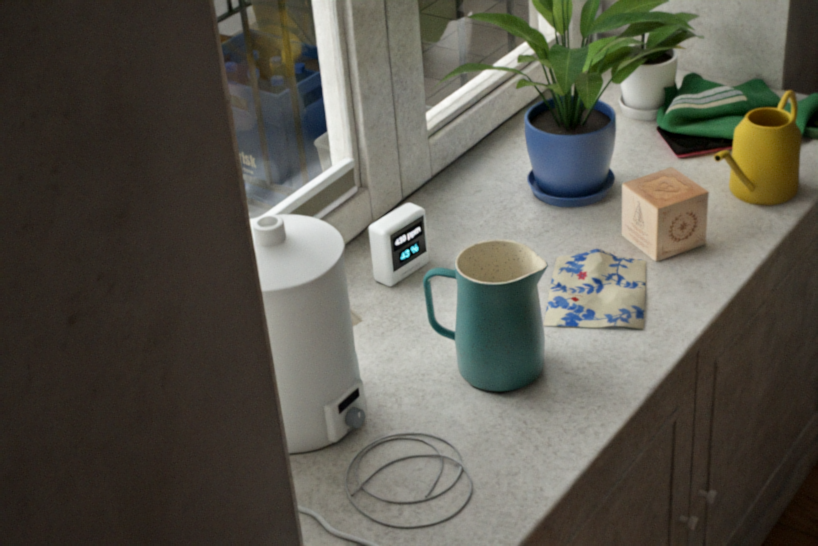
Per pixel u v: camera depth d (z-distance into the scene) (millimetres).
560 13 2022
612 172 2086
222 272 1218
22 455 1077
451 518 1510
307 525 1518
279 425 1360
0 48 949
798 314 2209
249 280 1253
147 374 1173
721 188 2059
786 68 2301
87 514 1160
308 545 1492
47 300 1052
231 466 1311
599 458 1585
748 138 1971
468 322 1647
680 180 1914
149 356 1169
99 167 1058
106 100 1045
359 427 1653
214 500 1304
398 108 1990
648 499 1858
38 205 1018
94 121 1041
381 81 1936
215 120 1154
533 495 1531
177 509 1260
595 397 1667
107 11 1020
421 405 1679
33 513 1105
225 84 1151
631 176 2109
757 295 2003
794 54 2314
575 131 2014
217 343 1240
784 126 1956
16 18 953
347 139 1935
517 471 1566
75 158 1035
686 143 2156
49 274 1046
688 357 1741
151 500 1225
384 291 1895
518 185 2112
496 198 2084
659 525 1927
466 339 1662
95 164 1054
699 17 2335
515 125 2279
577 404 1659
